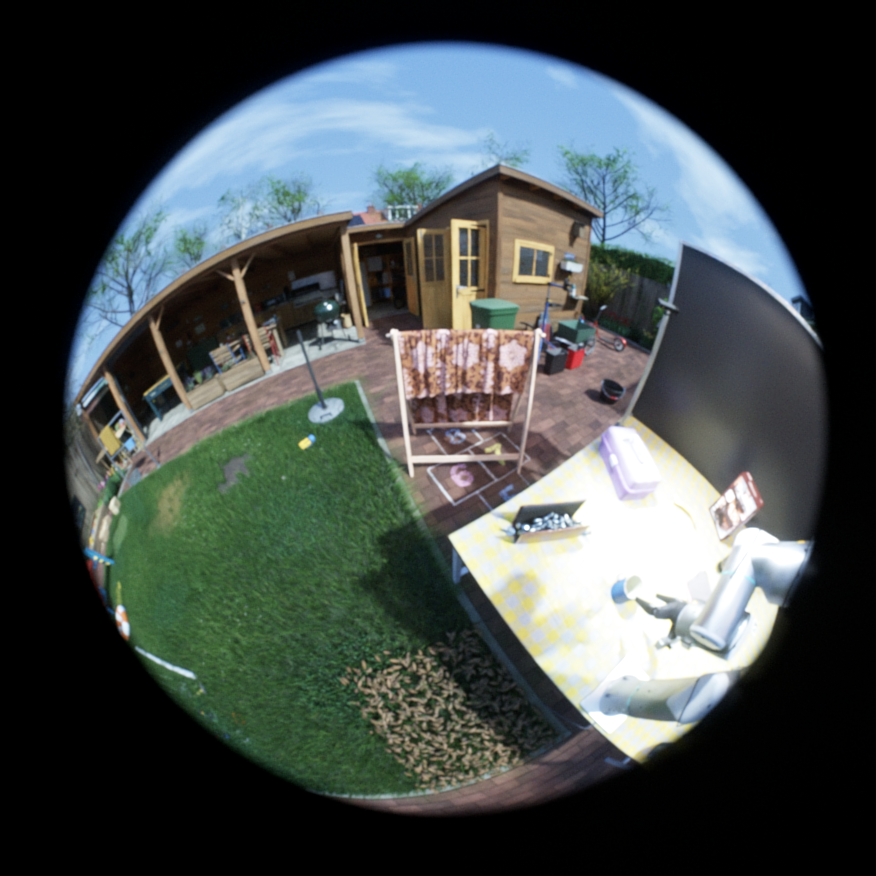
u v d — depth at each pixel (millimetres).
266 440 2125
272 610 941
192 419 2622
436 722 518
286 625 890
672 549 535
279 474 1748
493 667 784
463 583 1209
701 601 177
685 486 727
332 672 724
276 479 1690
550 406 2488
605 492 781
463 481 1787
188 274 1460
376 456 1913
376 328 4832
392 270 6878
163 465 1668
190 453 1905
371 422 2348
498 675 731
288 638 826
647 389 986
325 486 1699
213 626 659
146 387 3131
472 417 2006
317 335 4947
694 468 790
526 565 614
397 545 1401
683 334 677
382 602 1110
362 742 347
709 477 696
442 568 1286
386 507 1619
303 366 3582
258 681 482
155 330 1504
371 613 1030
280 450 1995
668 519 632
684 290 569
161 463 1779
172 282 1295
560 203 2231
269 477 1788
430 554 1356
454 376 1501
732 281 293
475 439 2129
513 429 2218
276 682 527
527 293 3128
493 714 559
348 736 363
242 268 3603
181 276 1376
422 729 489
